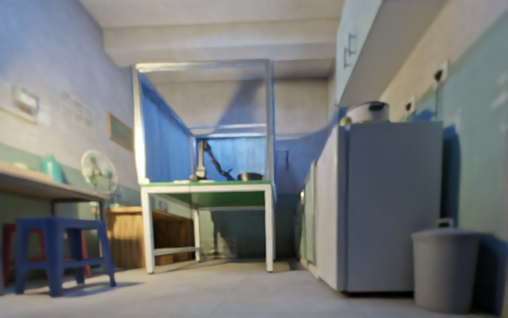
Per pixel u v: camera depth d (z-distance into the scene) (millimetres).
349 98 1662
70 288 1387
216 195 2287
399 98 1397
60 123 2063
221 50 2606
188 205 2743
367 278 1024
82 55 2308
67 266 1200
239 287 1328
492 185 795
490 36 794
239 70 3231
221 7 2359
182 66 1794
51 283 1140
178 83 3453
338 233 1012
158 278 1719
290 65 3155
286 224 3579
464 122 911
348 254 1019
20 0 1756
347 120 1113
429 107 1120
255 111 3457
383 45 1212
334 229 1021
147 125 2037
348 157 990
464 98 909
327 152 1140
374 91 1588
